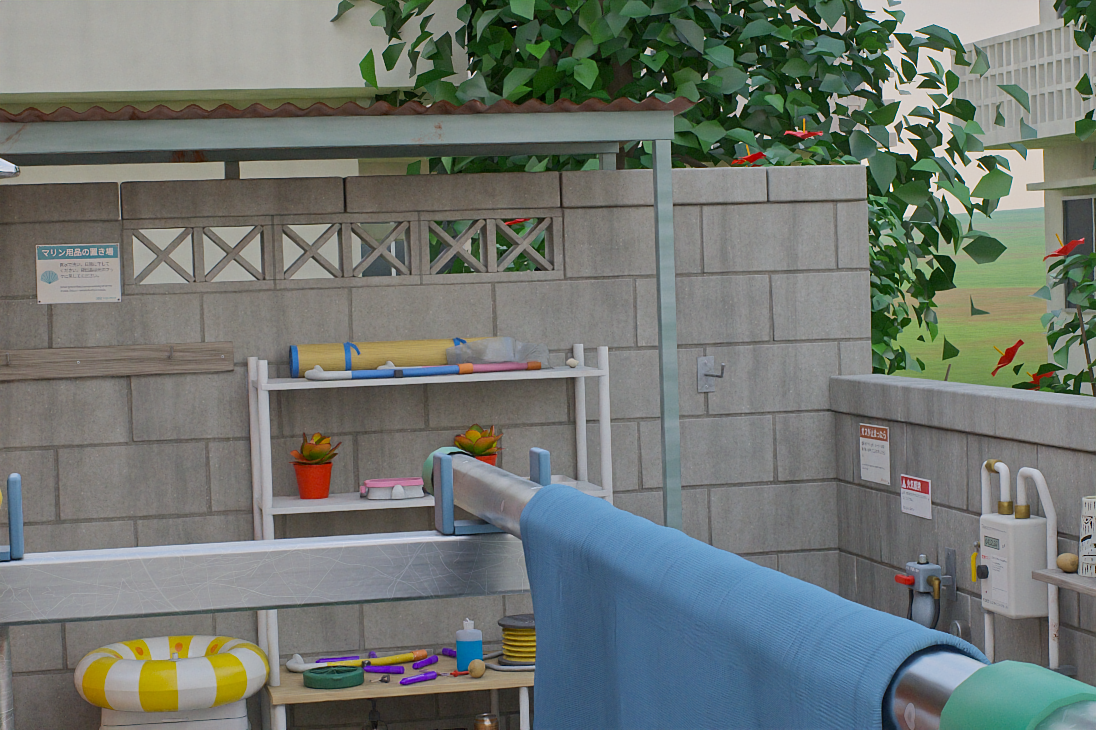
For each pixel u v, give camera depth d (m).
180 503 5.923
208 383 5.928
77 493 5.863
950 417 5.447
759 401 6.265
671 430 5.661
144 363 5.870
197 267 5.915
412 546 1.052
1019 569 4.874
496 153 6.118
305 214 5.974
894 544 5.894
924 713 0.504
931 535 5.638
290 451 5.982
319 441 5.919
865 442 6.067
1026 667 0.480
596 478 6.170
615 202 6.139
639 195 6.154
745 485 6.270
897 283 7.361
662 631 0.713
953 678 0.502
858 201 6.315
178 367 5.889
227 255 5.943
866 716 0.529
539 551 0.894
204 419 5.929
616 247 6.160
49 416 5.841
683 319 6.209
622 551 0.772
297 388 5.666
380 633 6.052
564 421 6.146
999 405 5.158
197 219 5.911
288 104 5.359
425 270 6.049
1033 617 4.894
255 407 5.926
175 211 5.879
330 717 6.030
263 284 5.955
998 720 0.461
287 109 5.427
